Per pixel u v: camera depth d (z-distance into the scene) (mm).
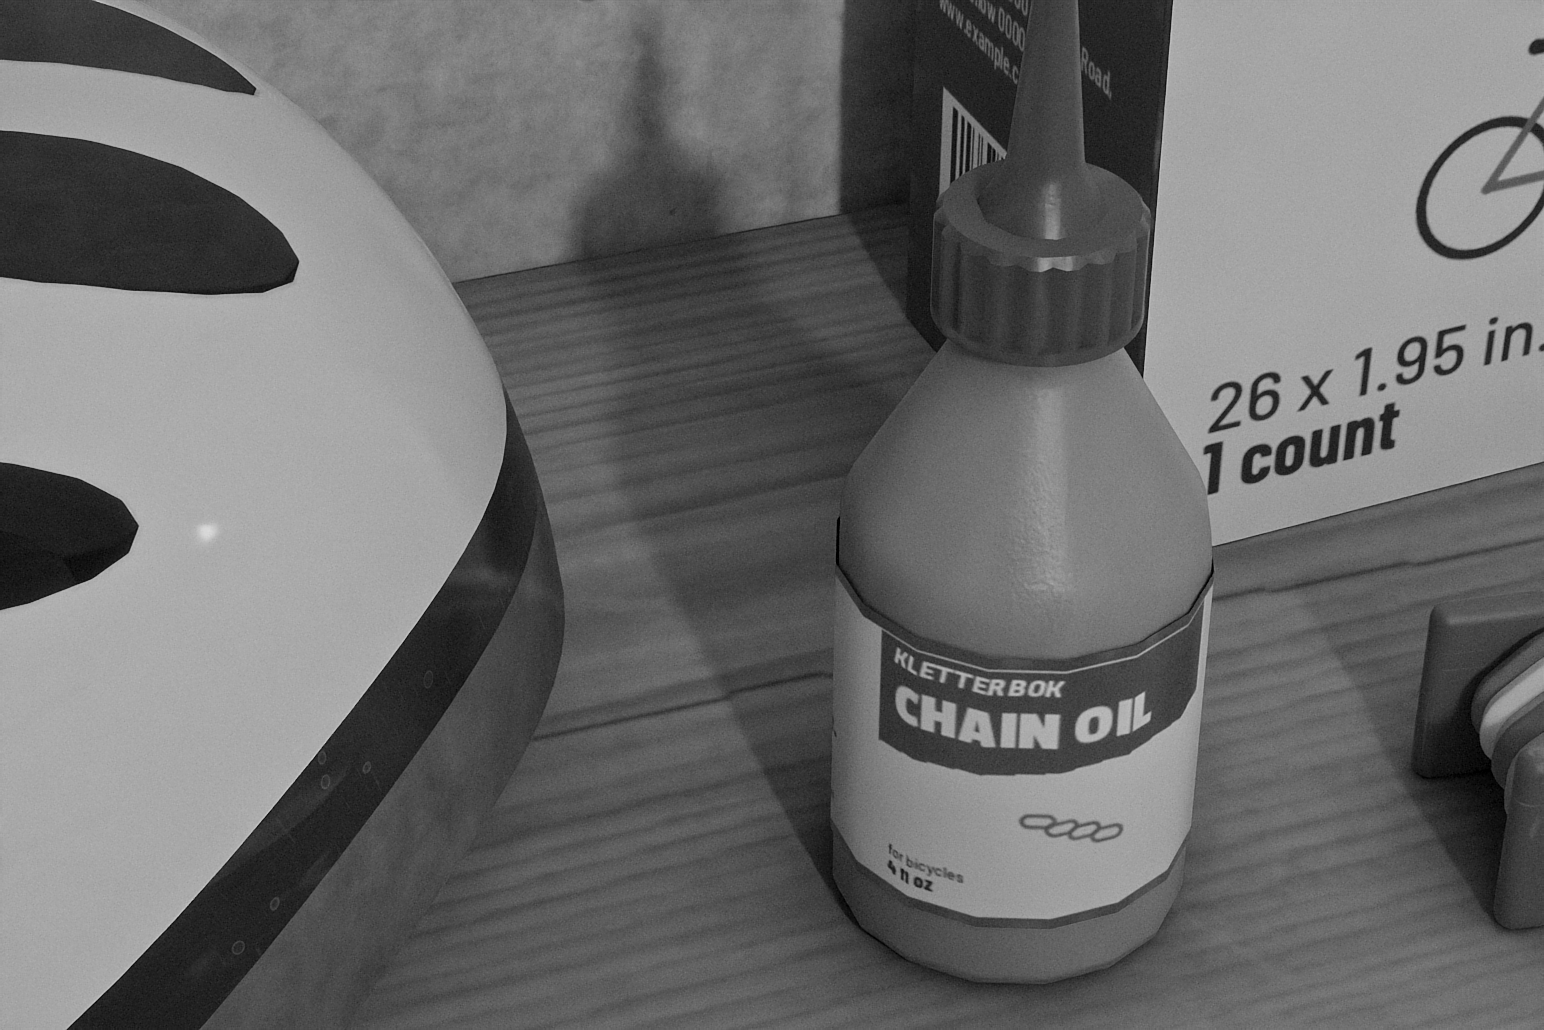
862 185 629
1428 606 537
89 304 401
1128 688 444
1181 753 460
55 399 394
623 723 515
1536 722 480
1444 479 560
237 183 426
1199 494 449
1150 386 526
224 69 452
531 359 590
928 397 441
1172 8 492
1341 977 473
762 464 566
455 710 442
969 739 446
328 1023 431
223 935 412
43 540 414
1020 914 461
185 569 403
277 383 416
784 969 474
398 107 592
